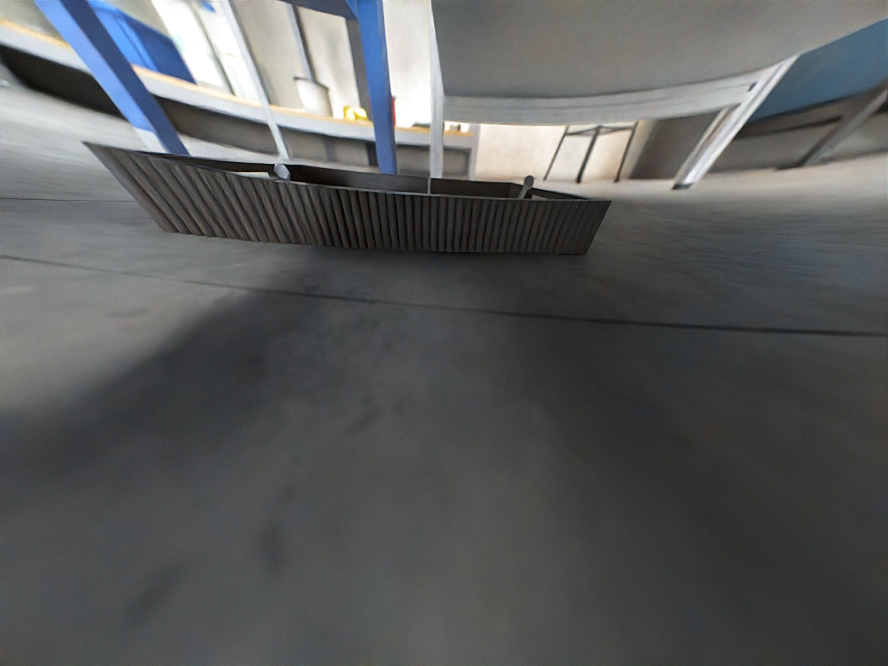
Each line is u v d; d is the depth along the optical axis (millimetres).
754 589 58
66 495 65
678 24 414
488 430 80
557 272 208
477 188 443
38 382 90
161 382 90
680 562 58
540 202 219
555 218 228
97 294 132
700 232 339
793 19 487
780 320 150
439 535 57
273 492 63
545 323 138
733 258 244
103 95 1871
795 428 91
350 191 200
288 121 1277
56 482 67
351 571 52
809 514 71
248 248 206
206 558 54
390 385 93
